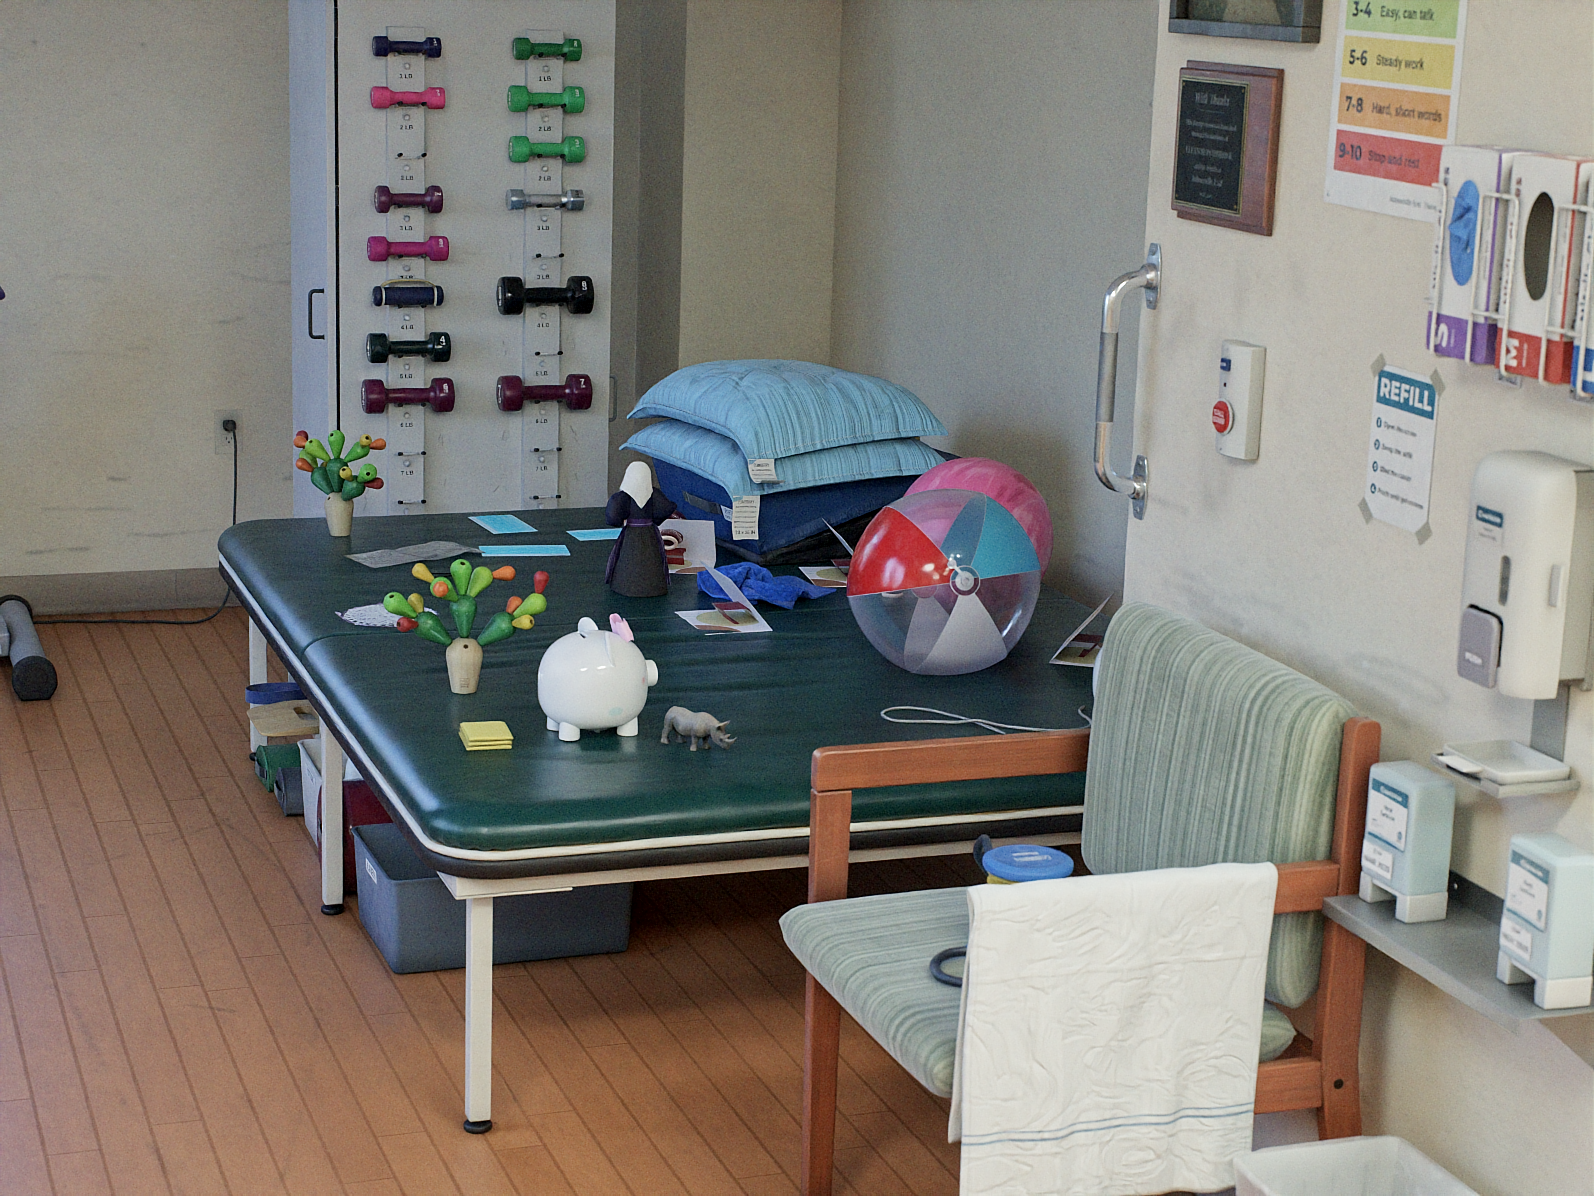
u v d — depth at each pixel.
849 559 5.446
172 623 6.977
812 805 3.724
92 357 6.937
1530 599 2.980
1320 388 3.534
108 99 6.812
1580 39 2.996
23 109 6.750
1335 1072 3.364
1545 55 3.056
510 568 4.518
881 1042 3.366
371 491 6.186
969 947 3.172
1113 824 3.707
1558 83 3.036
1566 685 3.066
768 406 5.441
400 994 4.574
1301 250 3.562
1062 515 5.921
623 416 7.443
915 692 4.588
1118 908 3.199
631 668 4.238
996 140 6.150
